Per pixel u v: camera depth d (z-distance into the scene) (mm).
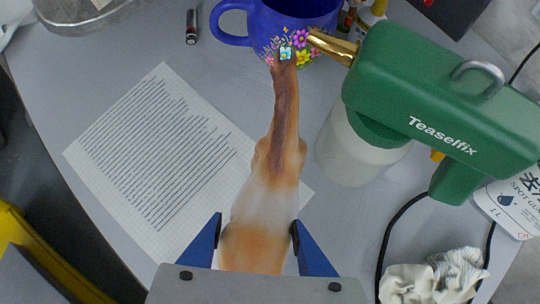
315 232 379
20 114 1203
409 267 354
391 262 375
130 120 399
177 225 359
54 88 398
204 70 442
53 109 386
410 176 423
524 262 827
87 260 1038
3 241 852
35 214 1057
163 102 415
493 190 374
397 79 249
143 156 384
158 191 370
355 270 367
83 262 1031
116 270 1047
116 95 409
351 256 373
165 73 431
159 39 451
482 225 408
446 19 513
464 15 484
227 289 145
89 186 357
